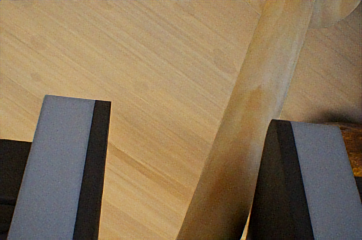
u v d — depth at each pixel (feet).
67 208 0.258
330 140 0.309
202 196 0.345
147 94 0.665
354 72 0.606
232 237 0.334
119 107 0.679
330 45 0.598
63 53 0.661
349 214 0.272
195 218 0.336
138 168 0.713
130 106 0.676
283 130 0.311
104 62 0.657
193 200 0.348
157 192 0.724
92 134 0.294
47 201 0.260
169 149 0.692
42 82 0.684
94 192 0.267
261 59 0.407
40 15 0.645
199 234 0.329
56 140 0.289
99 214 0.318
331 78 0.614
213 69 0.635
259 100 0.385
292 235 0.264
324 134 0.312
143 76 0.655
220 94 0.647
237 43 0.617
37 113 0.705
